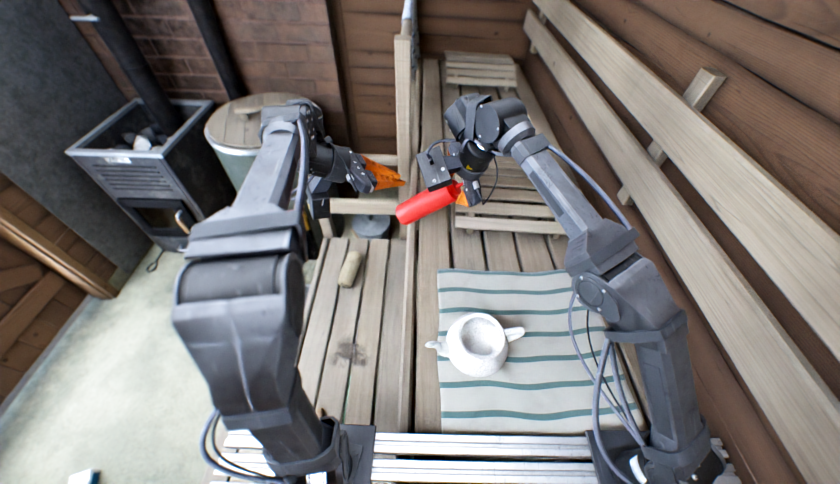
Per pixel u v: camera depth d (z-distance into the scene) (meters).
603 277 0.369
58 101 1.400
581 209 0.392
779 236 0.429
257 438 0.281
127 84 1.700
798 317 0.448
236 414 0.246
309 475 0.369
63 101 1.421
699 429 0.382
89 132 1.459
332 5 1.524
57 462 1.254
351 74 1.777
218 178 1.791
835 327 0.366
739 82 0.544
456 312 0.721
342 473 0.375
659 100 0.659
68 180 1.455
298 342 0.254
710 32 0.600
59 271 1.513
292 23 1.487
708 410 0.582
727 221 0.505
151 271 1.866
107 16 1.273
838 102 0.410
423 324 0.699
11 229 1.286
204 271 0.232
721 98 0.575
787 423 0.411
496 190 0.889
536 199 0.882
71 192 1.470
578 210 0.390
